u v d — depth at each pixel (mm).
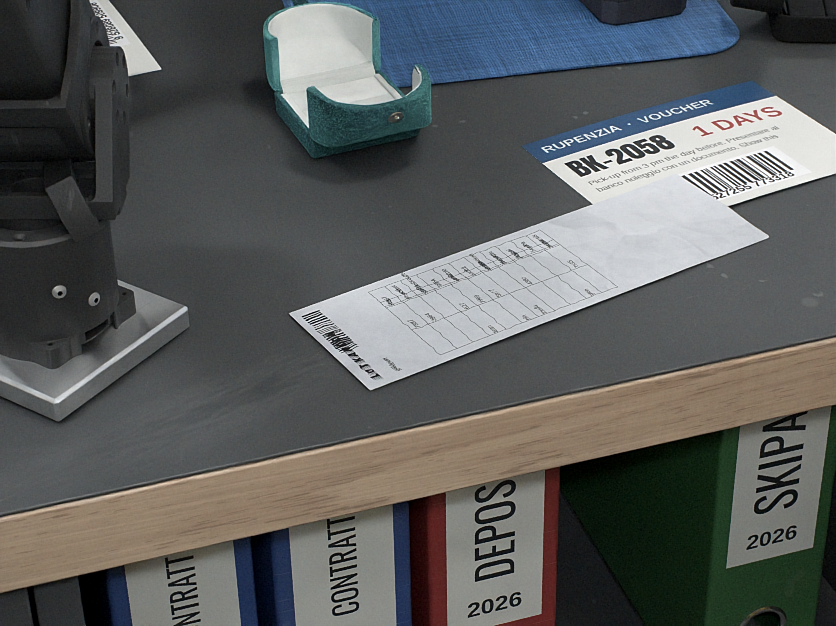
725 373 807
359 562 1012
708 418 818
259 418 773
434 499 1006
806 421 1065
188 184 937
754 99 1001
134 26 1094
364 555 1011
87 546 746
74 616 828
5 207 760
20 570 742
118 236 897
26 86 715
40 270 764
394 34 1073
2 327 783
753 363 809
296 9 1009
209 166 952
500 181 934
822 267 862
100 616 1071
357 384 792
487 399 781
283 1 1114
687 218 898
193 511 754
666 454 1138
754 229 890
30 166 789
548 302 839
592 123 984
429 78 937
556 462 803
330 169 948
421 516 1026
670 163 943
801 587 1140
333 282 859
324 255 879
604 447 807
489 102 1006
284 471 758
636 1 1072
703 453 1082
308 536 991
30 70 702
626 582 1254
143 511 746
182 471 745
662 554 1178
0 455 756
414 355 806
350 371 797
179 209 917
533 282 853
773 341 813
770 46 1056
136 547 754
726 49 1054
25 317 776
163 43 1074
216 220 907
